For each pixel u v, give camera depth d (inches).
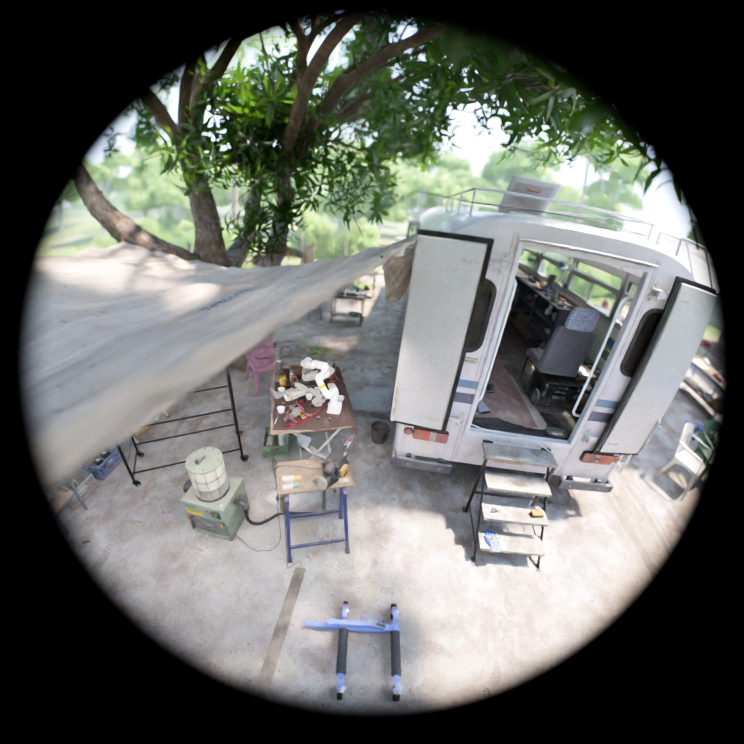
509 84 86.17
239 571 98.05
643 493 139.99
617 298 132.23
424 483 140.81
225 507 98.90
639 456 165.53
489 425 122.57
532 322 201.90
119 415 25.91
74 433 19.03
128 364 67.09
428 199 762.11
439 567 106.27
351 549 110.13
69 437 18.80
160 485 124.01
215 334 78.30
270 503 124.00
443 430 118.27
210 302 16.68
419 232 88.68
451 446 124.43
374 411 185.50
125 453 136.20
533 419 127.79
